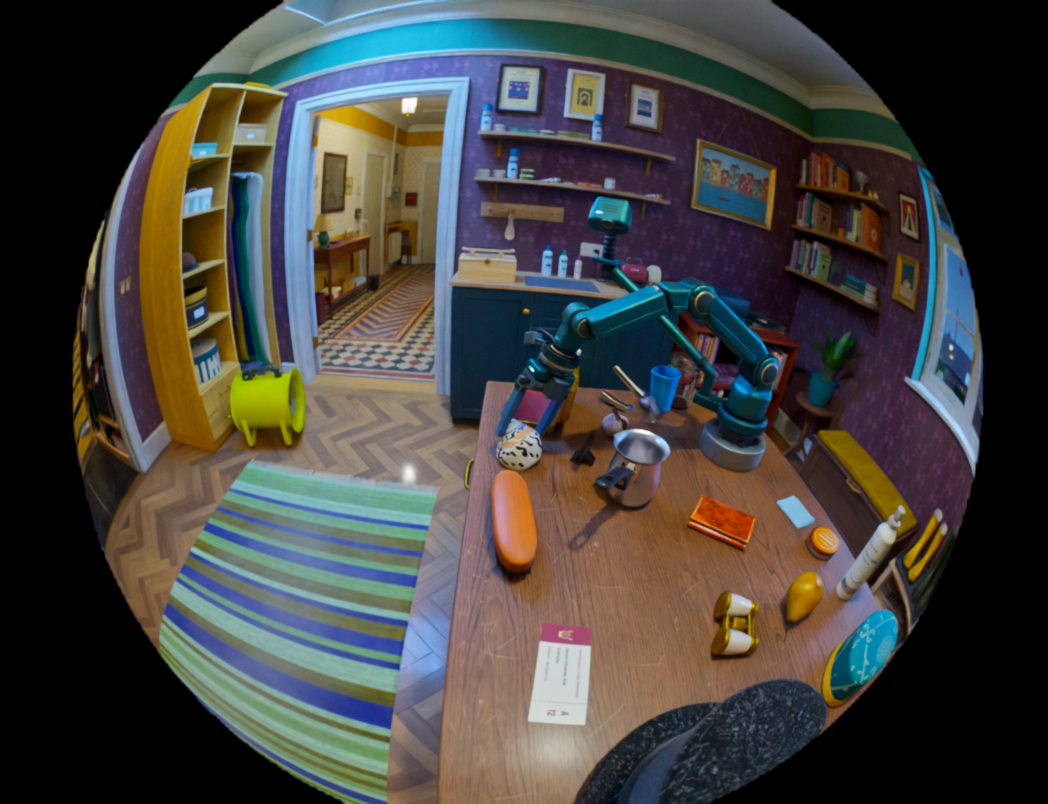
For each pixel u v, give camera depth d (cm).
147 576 84.6
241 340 218.4
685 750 16.0
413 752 72.0
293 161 199.8
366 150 464.0
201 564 112.4
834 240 186.4
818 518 58.5
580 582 48.3
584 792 18.9
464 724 28.4
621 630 41.3
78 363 92.8
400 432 231.6
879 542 34.7
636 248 237.6
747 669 33.2
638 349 221.1
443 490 190.7
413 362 323.5
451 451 220.4
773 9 57.1
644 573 49.9
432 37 168.0
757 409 69.1
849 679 19.6
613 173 216.1
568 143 204.8
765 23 88.6
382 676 97.8
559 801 18.6
